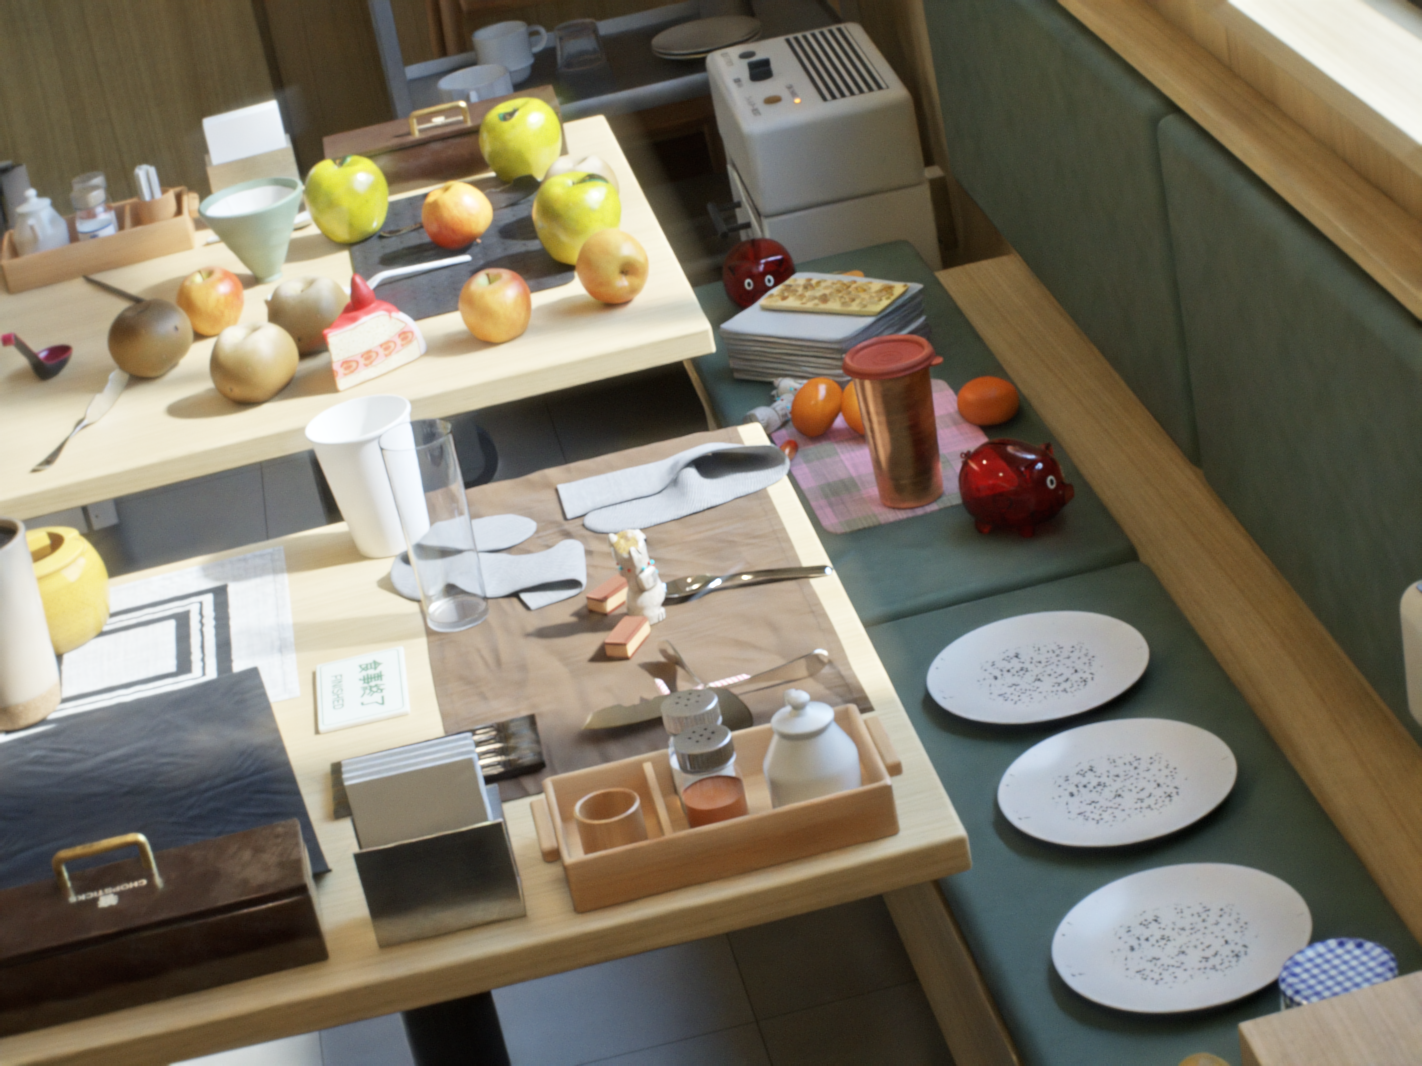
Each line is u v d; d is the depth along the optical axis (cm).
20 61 461.7
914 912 294.8
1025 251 347.5
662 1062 310.2
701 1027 314.7
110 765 231.7
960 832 201.4
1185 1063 212.5
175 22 463.8
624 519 254.3
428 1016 239.1
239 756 229.1
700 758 199.4
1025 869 247.3
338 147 346.2
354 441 251.0
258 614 251.5
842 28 416.1
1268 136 258.1
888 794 201.2
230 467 288.8
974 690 273.6
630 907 200.4
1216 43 279.5
